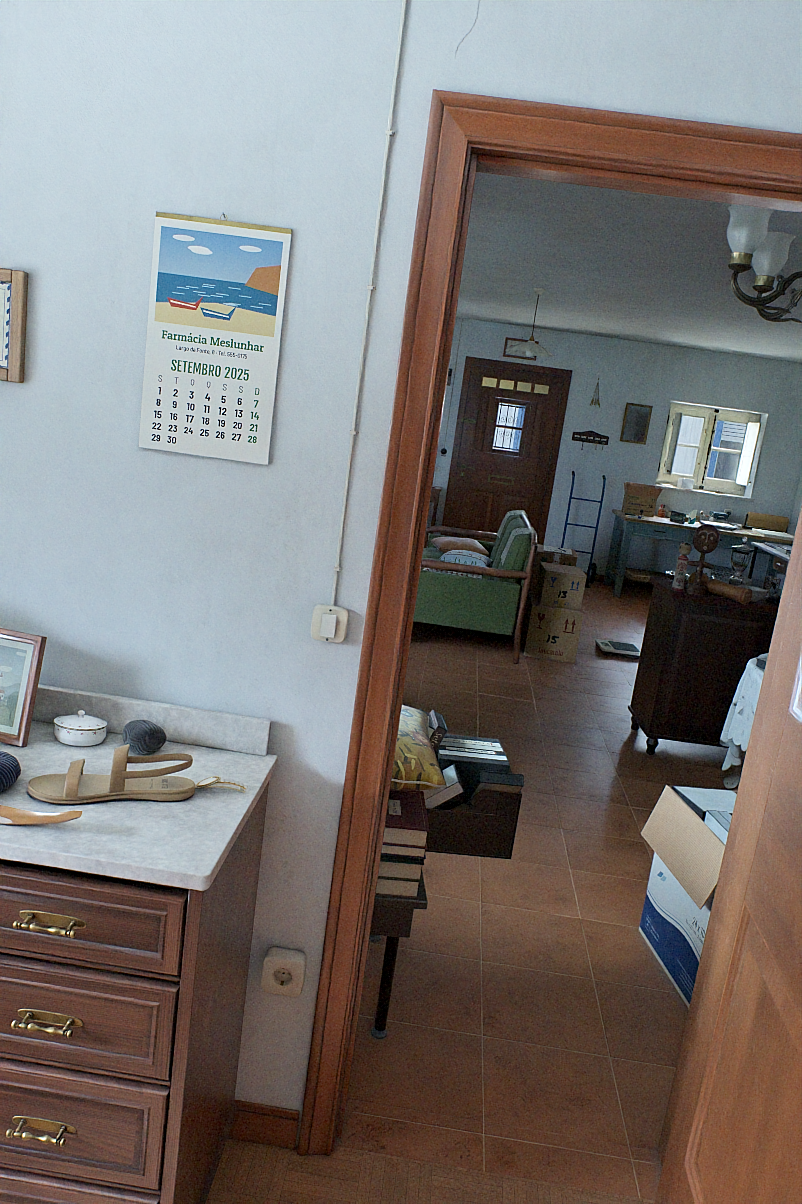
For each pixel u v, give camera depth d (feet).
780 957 4.725
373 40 4.961
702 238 14.202
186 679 5.767
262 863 5.982
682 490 31.394
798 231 12.950
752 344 27.111
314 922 6.040
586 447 31.434
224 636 5.692
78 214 5.252
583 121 4.913
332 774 5.823
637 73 4.901
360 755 5.716
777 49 4.831
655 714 15.084
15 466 5.573
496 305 26.156
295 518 5.513
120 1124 4.627
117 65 5.079
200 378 5.361
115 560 5.645
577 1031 8.019
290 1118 6.322
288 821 5.910
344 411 5.366
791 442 30.918
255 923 6.072
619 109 4.942
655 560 32.031
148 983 4.485
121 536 5.612
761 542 29.063
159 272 5.260
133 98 5.107
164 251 5.236
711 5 4.812
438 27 4.926
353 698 5.713
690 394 30.844
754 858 5.324
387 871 7.131
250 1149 6.312
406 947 8.916
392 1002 8.070
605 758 14.848
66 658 5.796
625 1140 6.852
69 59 5.091
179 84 5.075
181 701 5.798
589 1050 7.795
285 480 5.472
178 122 5.115
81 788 4.846
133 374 5.411
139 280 5.301
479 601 19.604
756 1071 4.852
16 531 5.654
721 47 4.848
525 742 15.084
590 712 17.169
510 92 4.964
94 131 5.156
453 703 16.598
